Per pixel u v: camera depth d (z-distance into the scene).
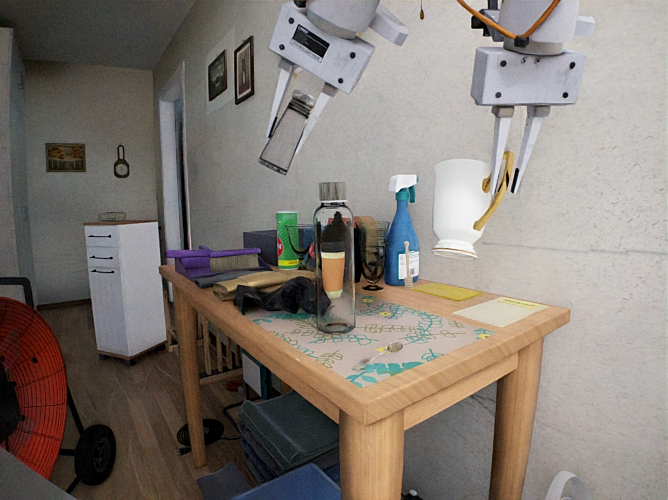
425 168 0.954
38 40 2.741
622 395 0.613
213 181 2.331
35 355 1.150
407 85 0.979
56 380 1.164
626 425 0.606
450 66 0.864
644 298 0.580
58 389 1.163
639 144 0.568
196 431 1.295
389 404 0.396
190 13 2.556
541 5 0.306
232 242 2.138
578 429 0.680
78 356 2.306
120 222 2.107
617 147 0.598
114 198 3.679
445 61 0.874
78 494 1.124
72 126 3.387
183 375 1.265
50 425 1.127
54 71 3.234
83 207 3.515
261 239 1.275
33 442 1.091
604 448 0.638
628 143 0.582
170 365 2.215
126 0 2.345
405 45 0.970
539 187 0.721
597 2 0.588
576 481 0.621
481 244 0.840
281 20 0.389
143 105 3.758
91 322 3.022
